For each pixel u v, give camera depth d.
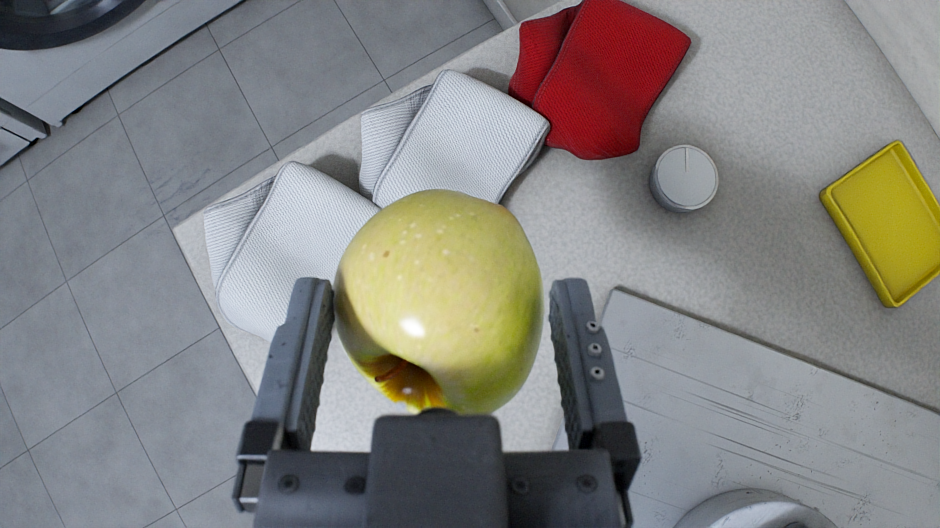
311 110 1.438
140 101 1.457
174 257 1.402
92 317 1.389
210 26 1.477
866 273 0.456
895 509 0.425
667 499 0.433
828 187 0.456
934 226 0.461
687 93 0.484
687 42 0.454
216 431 1.347
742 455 0.436
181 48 1.472
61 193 1.433
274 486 0.129
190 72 1.462
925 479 0.427
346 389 0.462
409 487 0.111
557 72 0.434
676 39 0.451
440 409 0.126
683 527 0.416
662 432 0.440
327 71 1.450
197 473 1.335
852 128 0.477
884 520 0.424
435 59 1.445
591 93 0.439
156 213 1.417
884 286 0.443
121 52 1.343
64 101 1.363
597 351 0.168
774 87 0.483
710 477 0.434
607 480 0.132
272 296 0.427
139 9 1.255
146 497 1.330
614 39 0.451
